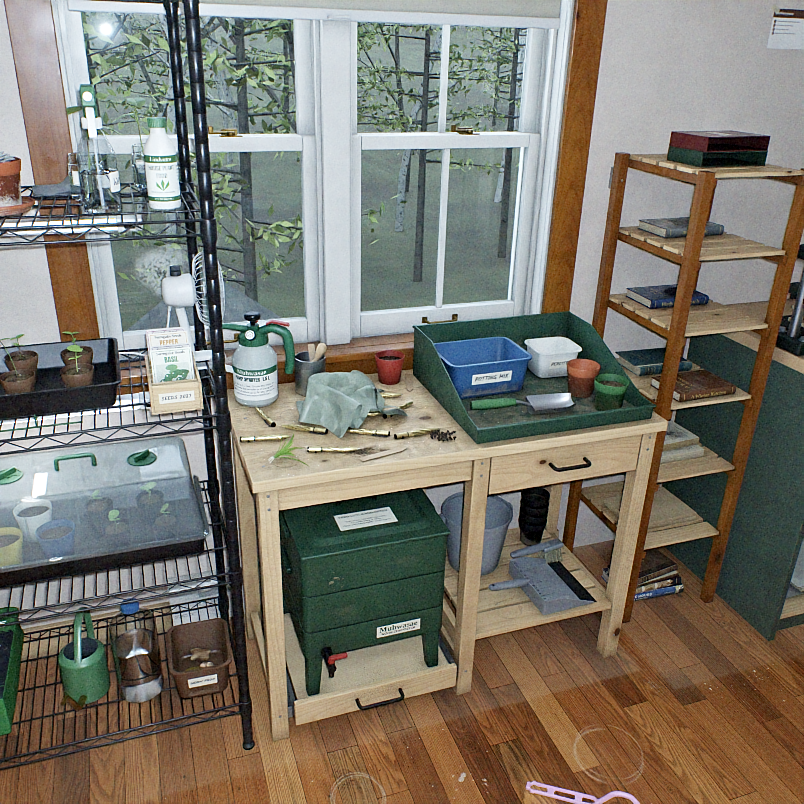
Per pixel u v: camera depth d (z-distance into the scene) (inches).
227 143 77.34
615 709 85.10
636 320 89.71
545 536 100.81
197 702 84.47
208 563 93.06
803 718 84.64
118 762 77.24
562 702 85.82
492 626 84.90
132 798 73.63
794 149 96.86
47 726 81.03
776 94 92.73
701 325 85.07
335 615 76.17
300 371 81.41
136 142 74.58
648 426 78.54
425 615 80.16
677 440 95.34
